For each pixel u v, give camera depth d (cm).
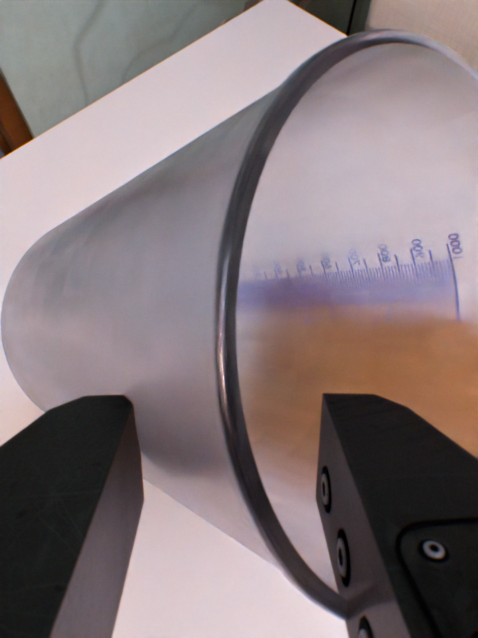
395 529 6.3
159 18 75.8
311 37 51.0
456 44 48.8
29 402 33.5
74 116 46.0
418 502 6.8
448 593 5.4
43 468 7.4
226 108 46.3
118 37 73.1
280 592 28.2
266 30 51.6
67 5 64.8
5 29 61.6
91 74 74.2
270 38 51.0
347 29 103.2
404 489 7.0
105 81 76.7
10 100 69.5
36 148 44.1
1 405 33.4
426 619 5.1
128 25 72.9
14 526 6.3
